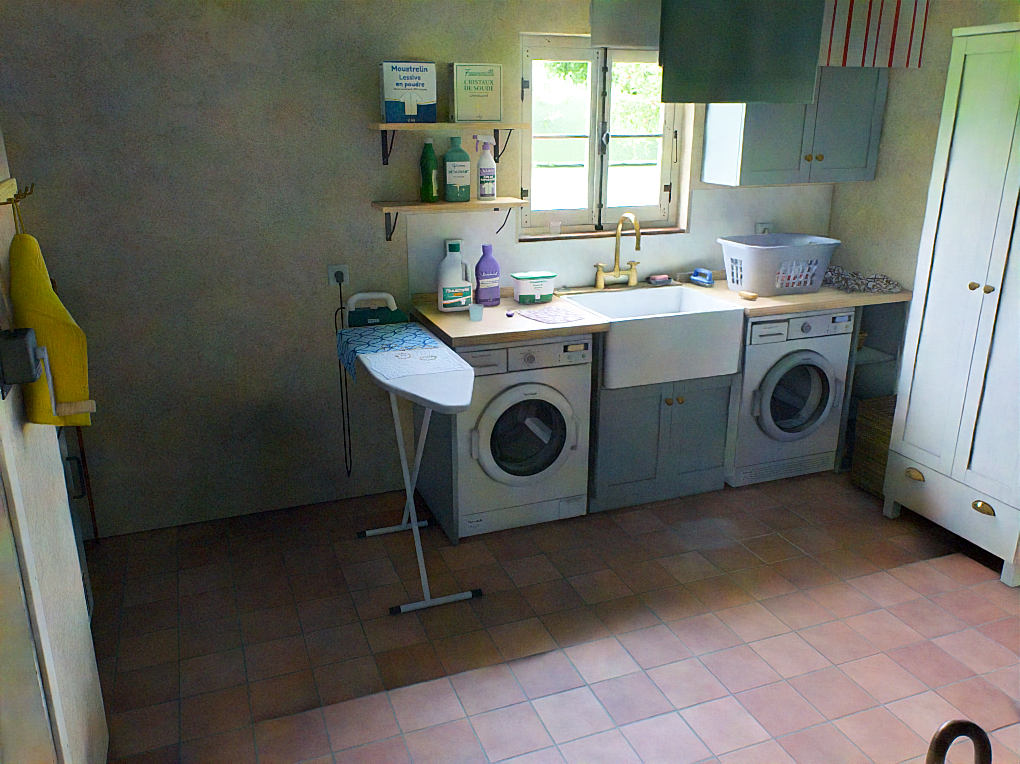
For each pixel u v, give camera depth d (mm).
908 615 2992
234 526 3617
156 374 3417
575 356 3433
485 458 3369
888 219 4080
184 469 3570
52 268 3170
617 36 2493
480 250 3763
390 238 3601
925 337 3396
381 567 3293
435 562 3330
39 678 1643
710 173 3993
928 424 3430
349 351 3132
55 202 3111
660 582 3192
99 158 3122
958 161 3168
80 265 3201
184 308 3382
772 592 3129
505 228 3776
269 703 2541
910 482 3542
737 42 2171
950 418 3317
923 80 3810
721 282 4164
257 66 3226
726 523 3651
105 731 2359
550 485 3577
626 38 2512
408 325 3441
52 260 3162
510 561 3339
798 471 4086
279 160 3352
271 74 3251
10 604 1571
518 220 3798
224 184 3303
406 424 3886
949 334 3288
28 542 1613
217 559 3353
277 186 3377
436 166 3478
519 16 3536
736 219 4214
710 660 2742
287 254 3468
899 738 2408
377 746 2370
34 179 3066
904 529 3605
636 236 3764
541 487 3563
